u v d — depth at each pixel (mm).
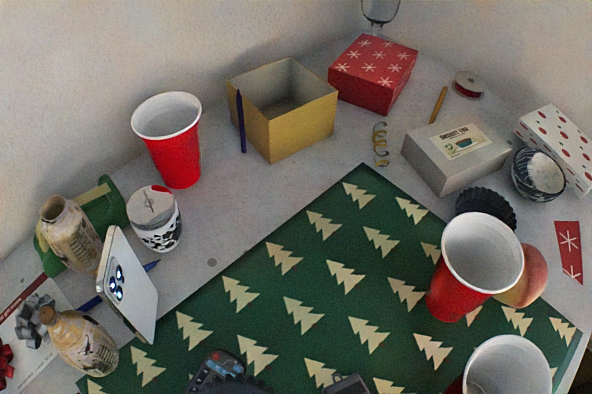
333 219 524
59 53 400
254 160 586
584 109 644
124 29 460
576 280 465
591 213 546
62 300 424
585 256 492
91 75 460
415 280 470
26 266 449
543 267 398
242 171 572
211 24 575
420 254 494
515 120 685
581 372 903
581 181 526
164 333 414
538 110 627
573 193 572
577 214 543
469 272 447
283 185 558
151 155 490
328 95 555
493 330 425
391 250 497
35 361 366
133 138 585
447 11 754
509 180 583
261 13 643
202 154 591
